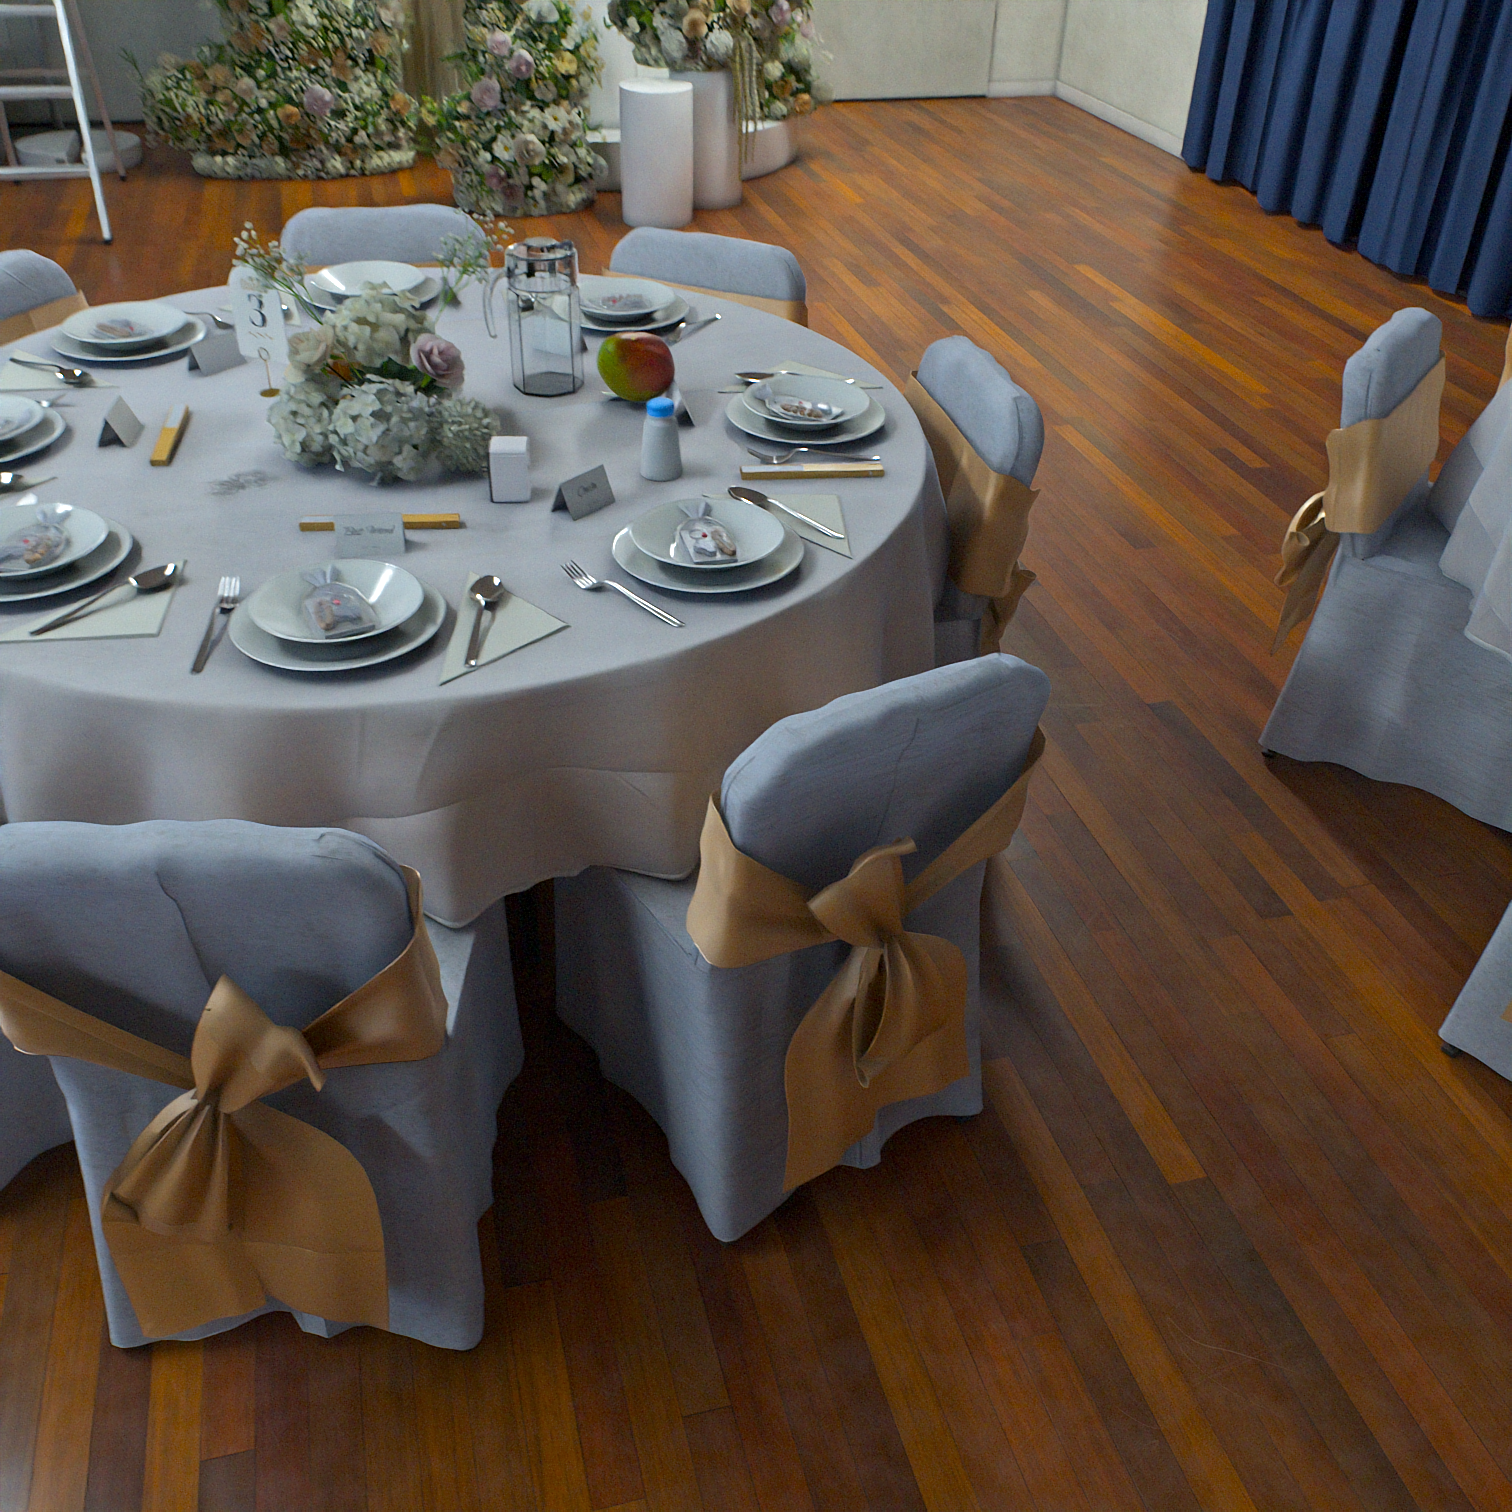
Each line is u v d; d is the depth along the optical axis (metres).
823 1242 1.965
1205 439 4.236
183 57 6.965
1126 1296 1.909
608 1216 1.990
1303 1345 1.857
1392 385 2.542
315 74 6.151
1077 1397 1.791
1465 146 5.138
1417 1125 2.157
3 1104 1.933
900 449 2.266
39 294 2.781
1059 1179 2.060
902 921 1.873
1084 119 7.684
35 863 1.335
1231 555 3.641
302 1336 1.832
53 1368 1.788
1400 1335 1.872
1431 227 5.400
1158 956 2.441
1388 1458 1.738
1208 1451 1.739
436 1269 1.736
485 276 2.169
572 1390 1.782
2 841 1.343
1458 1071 2.247
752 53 5.794
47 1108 1.999
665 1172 2.052
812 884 1.719
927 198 6.319
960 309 5.126
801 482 2.159
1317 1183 2.066
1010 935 2.474
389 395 2.056
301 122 6.150
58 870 1.338
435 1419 1.747
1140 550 3.651
